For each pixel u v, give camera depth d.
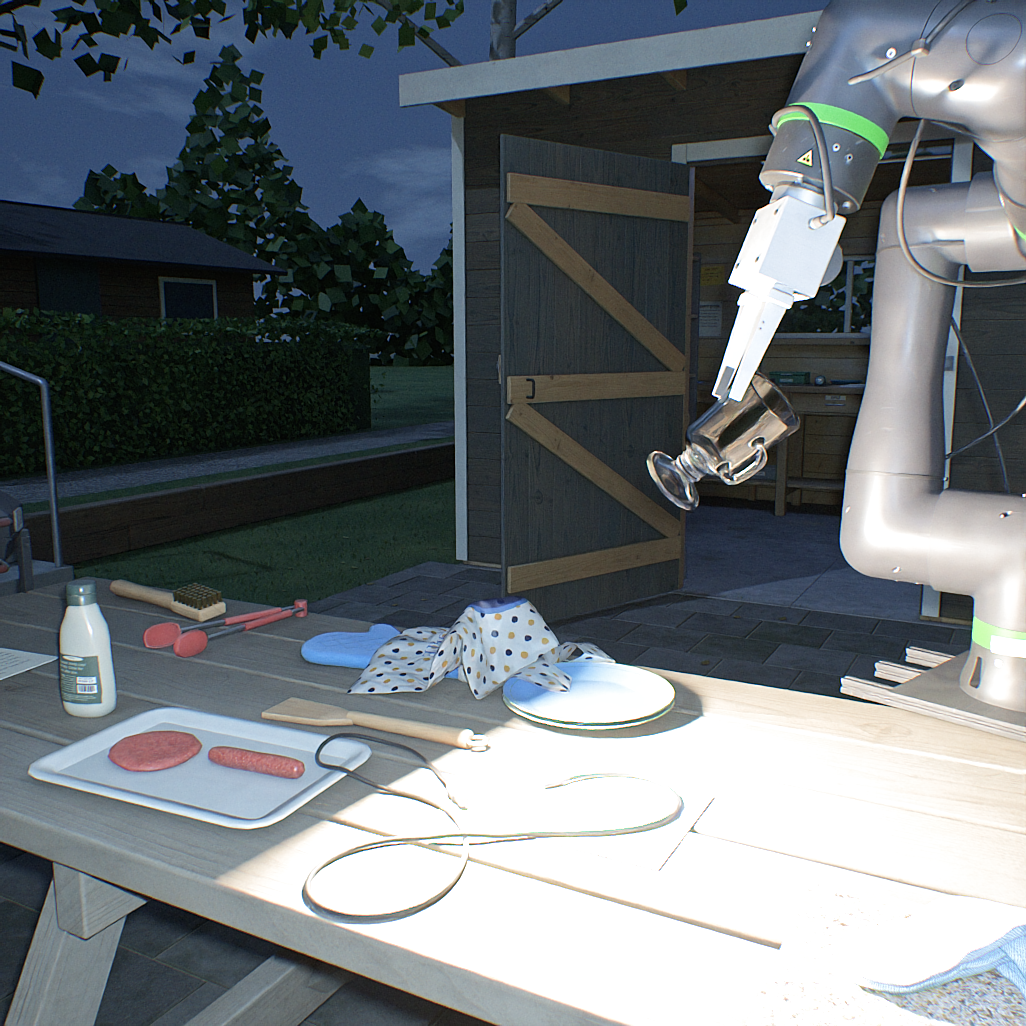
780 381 7.141
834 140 0.911
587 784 1.068
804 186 0.936
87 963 1.071
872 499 1.303
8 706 1.302
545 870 0.898
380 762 1.128
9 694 1.347
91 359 7.455
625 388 4.402
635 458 4.532
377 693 1.348
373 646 1.480
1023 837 0.956
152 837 0.959
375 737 1.175
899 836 0.958
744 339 1.012
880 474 1.295
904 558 1.284
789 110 0.922
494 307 5.128
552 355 4.135
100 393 7.472
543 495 4.203
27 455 7.052
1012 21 0.824
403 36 6.517
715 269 7.534
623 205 4.252
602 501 4.432
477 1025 1.795
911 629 4.237
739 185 6.620
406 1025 1.796
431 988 0.775
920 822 0.986
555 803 1.025
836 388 6.590
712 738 1.194
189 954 2.006
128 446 7.685
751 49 4.024
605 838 0.953
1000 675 1.224
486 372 5.207
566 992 0.730
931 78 0.871
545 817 0.995
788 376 7.109
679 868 0.901
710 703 1.309
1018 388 4.040
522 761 1.127
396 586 4.996
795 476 7.329
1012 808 1.014
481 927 0.811
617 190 4.218
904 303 1.289
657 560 4.684
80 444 7.345
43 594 1.882
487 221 5.076
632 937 0.797
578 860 0.915
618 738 1.194
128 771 1.095
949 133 4.010
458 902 0.847
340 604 4.656
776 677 3.641
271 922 0.850
